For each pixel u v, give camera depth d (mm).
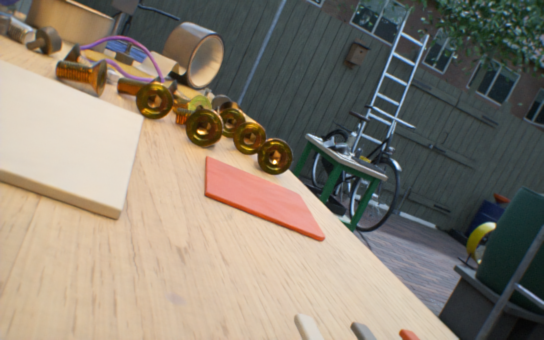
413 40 5757
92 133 269
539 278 2793
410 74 5835
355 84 5768
